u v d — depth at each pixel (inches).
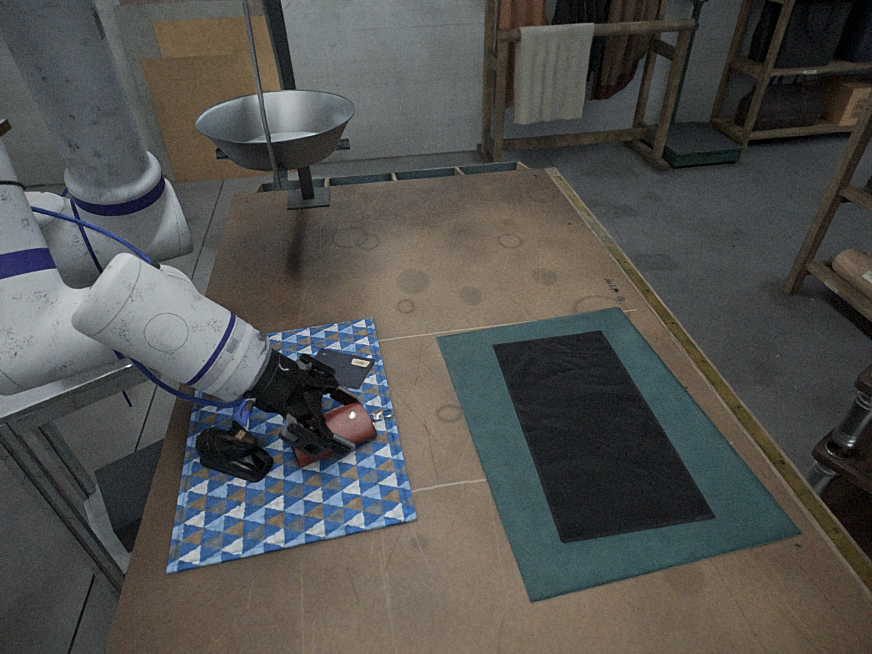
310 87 134.61
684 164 137.86
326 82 134.50
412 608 23.87
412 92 139.15
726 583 24.46
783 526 26.47
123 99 35.82
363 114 140.50
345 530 26.58
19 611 57.60
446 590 24.44
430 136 146.73
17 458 41.78
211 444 28.48
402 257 45.71
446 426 31.66
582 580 24.63
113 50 123.44
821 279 90.65
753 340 88.17
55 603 58.15
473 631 23.10
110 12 119.12
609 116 151.35
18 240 25.71
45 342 25.96
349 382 34.22
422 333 38.11
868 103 78.12
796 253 107.60
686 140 141.56
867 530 57.75
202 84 127.84
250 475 28.53
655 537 26.14
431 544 26.12
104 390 43.07
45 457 72.88
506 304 40.48
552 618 23.44
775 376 81.88
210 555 25.74
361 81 135.64
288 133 42.24
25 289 25.68
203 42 123.73
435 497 28.08
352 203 53.39
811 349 86.28
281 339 37.64
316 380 29.98
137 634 23.27
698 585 24.41
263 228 49.91
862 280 85.29
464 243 47.25
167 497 28.38
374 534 26.57
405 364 35.73
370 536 26.49
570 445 30.36
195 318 24.64
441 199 53.70
